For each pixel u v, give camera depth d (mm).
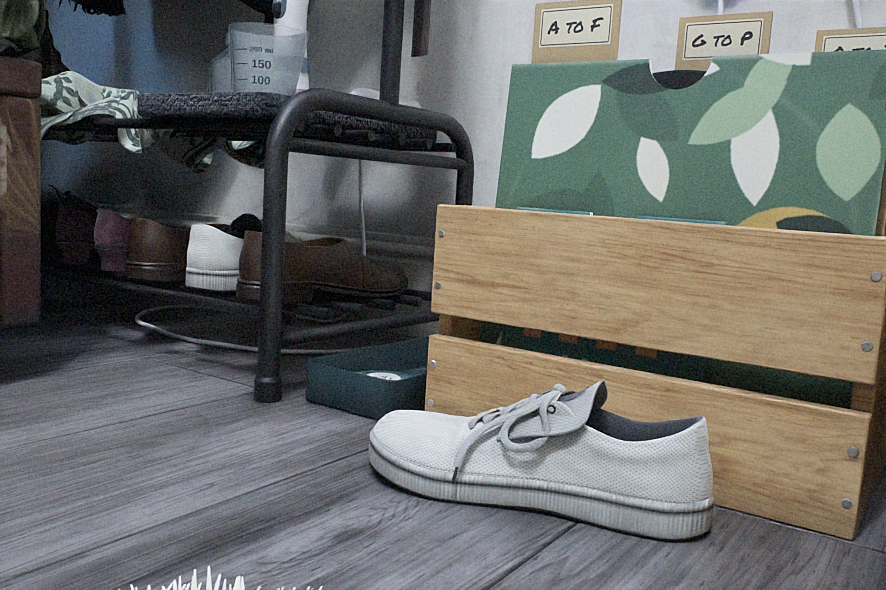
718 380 626
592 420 567
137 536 467
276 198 743
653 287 587
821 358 526
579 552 483
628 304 598
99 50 1546
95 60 1556
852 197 577
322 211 1252
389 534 491
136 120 902
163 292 896
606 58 701
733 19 725
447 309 690
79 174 1612
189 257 893
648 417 596
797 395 594
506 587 434
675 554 489
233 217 1360
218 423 691
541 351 705
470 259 674
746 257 549
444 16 1101
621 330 603
